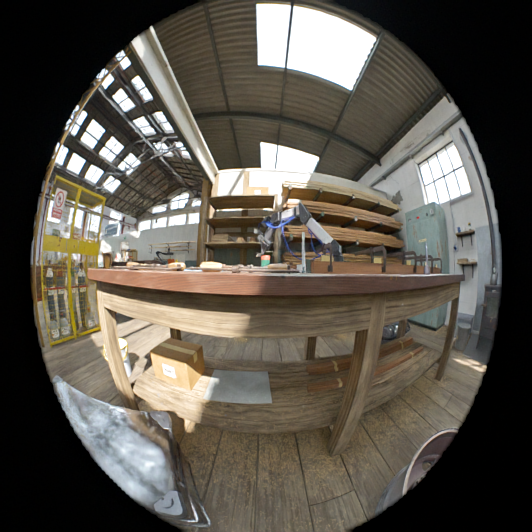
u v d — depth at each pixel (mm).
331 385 733
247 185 2961
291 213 1008
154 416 303
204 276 350
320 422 504
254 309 401
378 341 402
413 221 1782
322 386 735
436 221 1184
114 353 416
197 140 1863
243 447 514
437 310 1175
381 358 901
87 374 378
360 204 2626
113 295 396
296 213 978
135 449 125
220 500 172
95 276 345
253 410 614
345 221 2620
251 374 929
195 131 1691
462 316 684
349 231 2373
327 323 402
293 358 1517
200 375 833
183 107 1185
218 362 1044
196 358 811
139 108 3432
